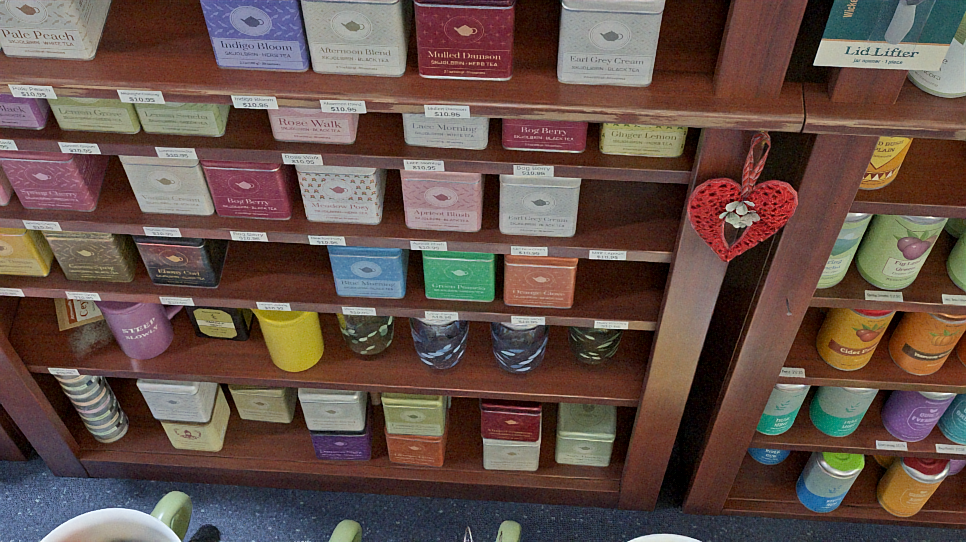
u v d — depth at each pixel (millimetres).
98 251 1396
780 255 1247
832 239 1217
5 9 1026
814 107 1043
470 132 1171
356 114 1194
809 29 1140
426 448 1761
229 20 1017
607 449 1761
